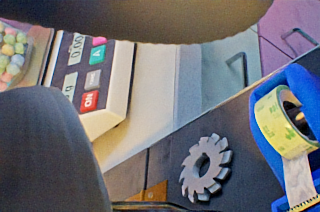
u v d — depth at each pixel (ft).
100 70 2.298
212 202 1.292
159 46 2.310
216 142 1.353
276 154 0.997
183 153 1.494
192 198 1.334
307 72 1.004
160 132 1.970
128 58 2.386
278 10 3.370
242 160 1.268
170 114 1.967
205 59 2.472
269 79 1.059
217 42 2.626
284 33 3.267
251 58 2.803
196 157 1.387
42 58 2.552
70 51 2.521
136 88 2.315
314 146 0.947
